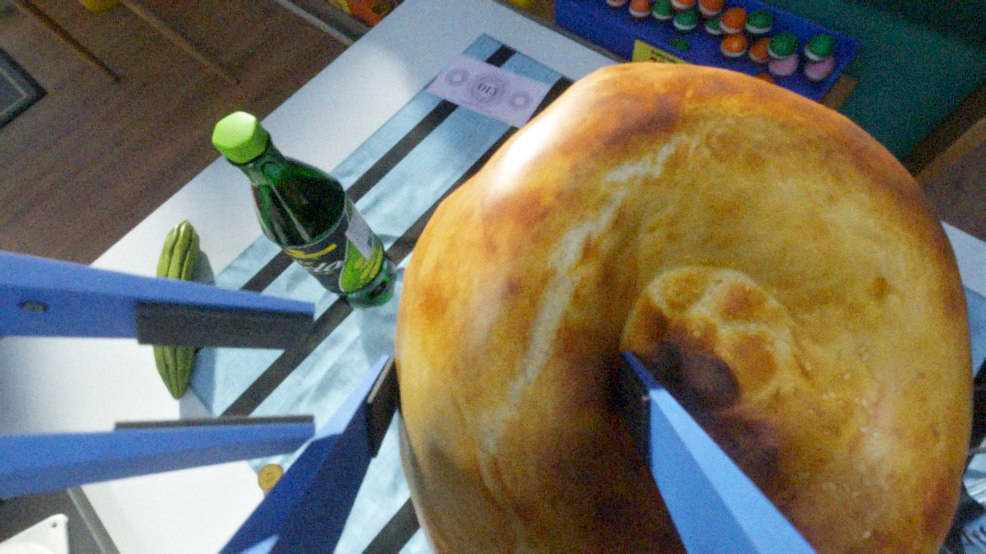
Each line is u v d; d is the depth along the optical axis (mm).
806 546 77
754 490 91
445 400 140
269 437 88
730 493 91
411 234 493
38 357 494
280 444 92
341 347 453
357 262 372
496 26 600
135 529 412
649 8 649
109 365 479
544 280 137
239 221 530
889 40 536
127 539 409
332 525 109
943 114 554
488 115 541
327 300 475
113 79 1756
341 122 570
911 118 580
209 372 461
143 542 406
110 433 75
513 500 140
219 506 410
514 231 137
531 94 544
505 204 140
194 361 467
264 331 103
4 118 1754
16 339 507
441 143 535
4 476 69
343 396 433
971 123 438
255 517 88
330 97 589
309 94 596
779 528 81
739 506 87
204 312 92
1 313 84
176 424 82
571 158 140
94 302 86
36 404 473
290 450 101
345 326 461
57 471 73
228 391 450
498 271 136
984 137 428
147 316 89
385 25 628
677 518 114
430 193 510
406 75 586
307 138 567
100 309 88
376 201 515
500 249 137
